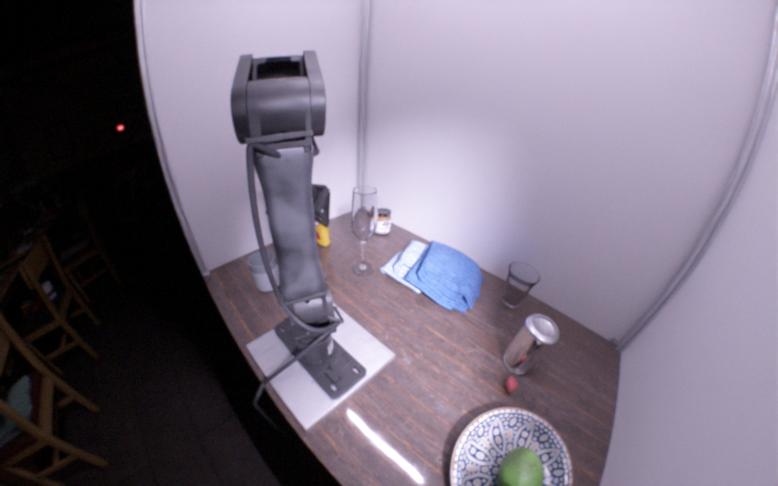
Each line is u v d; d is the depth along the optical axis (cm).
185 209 48.3
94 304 134.0
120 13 124.9
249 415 96.7
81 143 211.7
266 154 20.4
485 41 37.8
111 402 82.5
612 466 21.1
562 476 22.1
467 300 52.4
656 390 22.1
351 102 66.9
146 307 141.0
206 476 70.0
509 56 36.4
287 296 30.8
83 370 90.3
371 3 48.7
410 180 70.8
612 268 39.1
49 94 136.3
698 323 18.7
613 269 38.9
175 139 39.5
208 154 46.6
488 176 53.4
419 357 43.2
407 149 66.5
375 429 32.5
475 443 29.5
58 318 75.0
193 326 134.3
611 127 29.5
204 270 57.3
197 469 71.3
